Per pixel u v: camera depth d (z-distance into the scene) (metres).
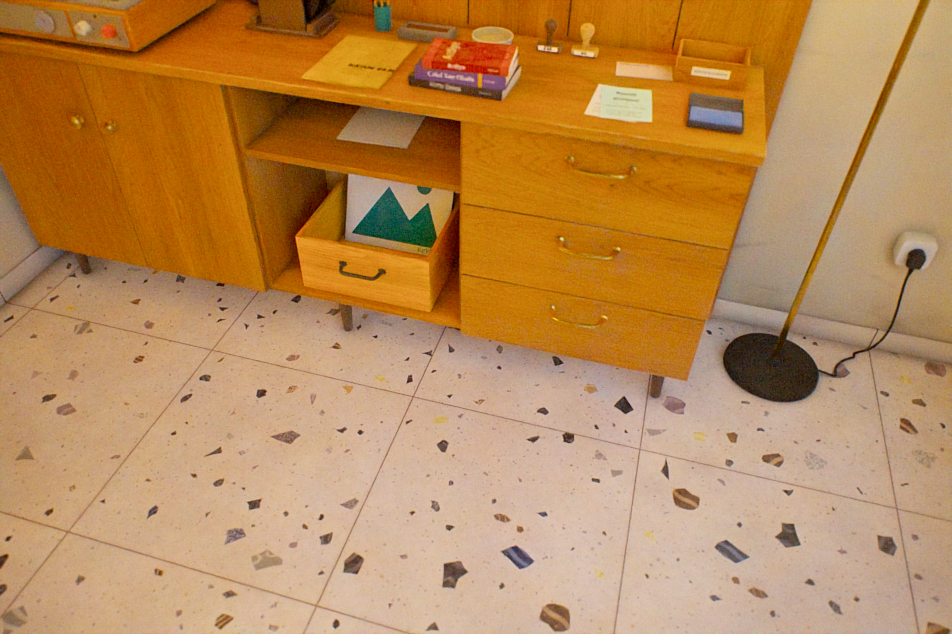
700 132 1.423
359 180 2.083
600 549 1.607
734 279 2.091
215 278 2.035
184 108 1.680
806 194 1.867
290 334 2.097
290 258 2.094
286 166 1.961
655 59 1.684
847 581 1.562
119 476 1.723
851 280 1.989
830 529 1.656
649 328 1.720
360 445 1.806
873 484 1.751
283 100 1.875
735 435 1.854
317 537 1.614
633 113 1.472
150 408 1.881
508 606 1.505
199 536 1.610
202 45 1.690
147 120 1.734
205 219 1.895
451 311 1.949
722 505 1.698
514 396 1.938
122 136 1.789
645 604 1.514
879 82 1.648
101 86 1.706
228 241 1.924
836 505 1.704
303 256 1.940
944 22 1.538
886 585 1.557
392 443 1.813
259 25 1.757
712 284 1.592
